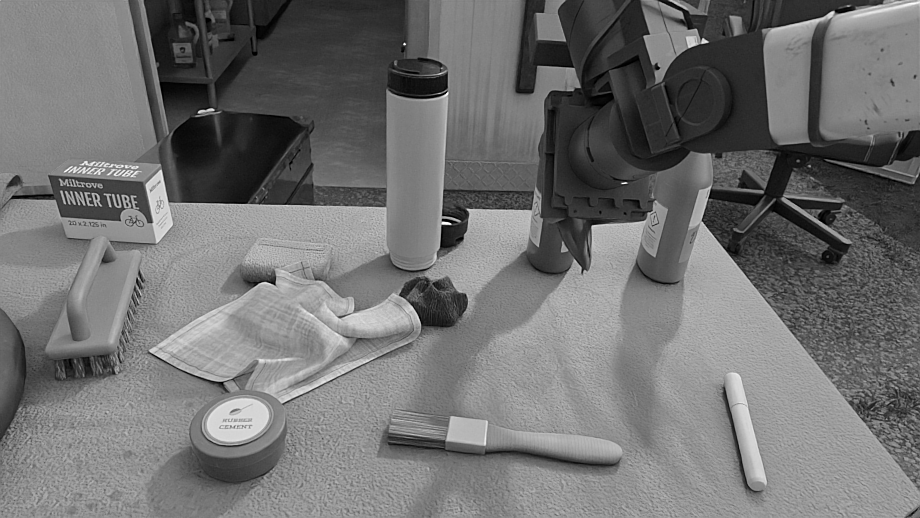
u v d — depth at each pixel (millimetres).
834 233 2336
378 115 3343
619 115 401
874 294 2207
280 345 636
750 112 326
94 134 2316
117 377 601
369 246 827
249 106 3326
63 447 530
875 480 558
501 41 2366
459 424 562
